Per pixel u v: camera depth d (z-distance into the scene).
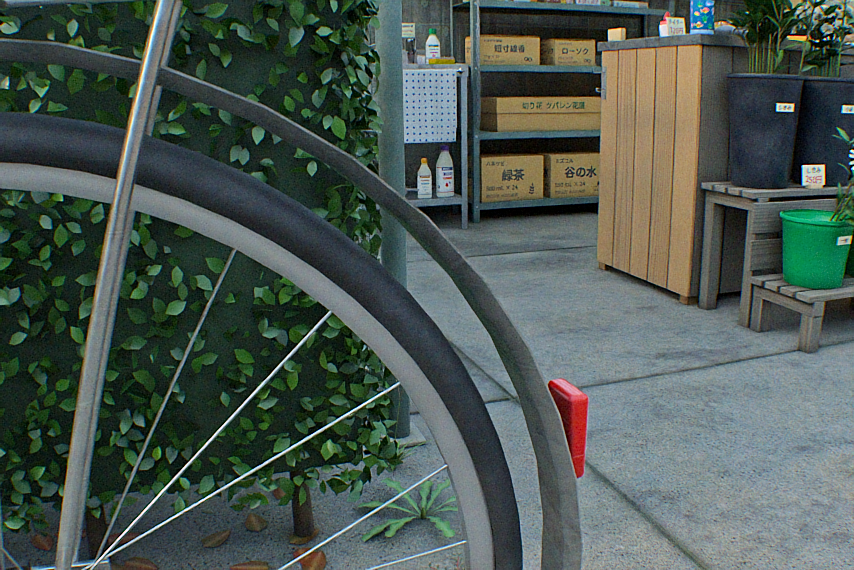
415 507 1.233
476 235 3.575
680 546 1.118
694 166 2.257
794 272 1.966
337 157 0.385
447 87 3.483
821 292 1.902
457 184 4.156
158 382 0.933
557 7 3.754
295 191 0.930
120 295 0.853
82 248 0.829
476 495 0.472
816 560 1.047
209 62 0.863
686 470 1.344
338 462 0.997
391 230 1.382
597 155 4.046
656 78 2.391
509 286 2.653
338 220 0.923
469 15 4.053
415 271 2.896
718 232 2.265
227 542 1.155
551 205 4.446
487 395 1.718
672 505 1.229
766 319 2.088
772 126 2.039
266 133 0.902
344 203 0.952
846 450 1.377
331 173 0.938
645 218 2.541
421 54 3.913
